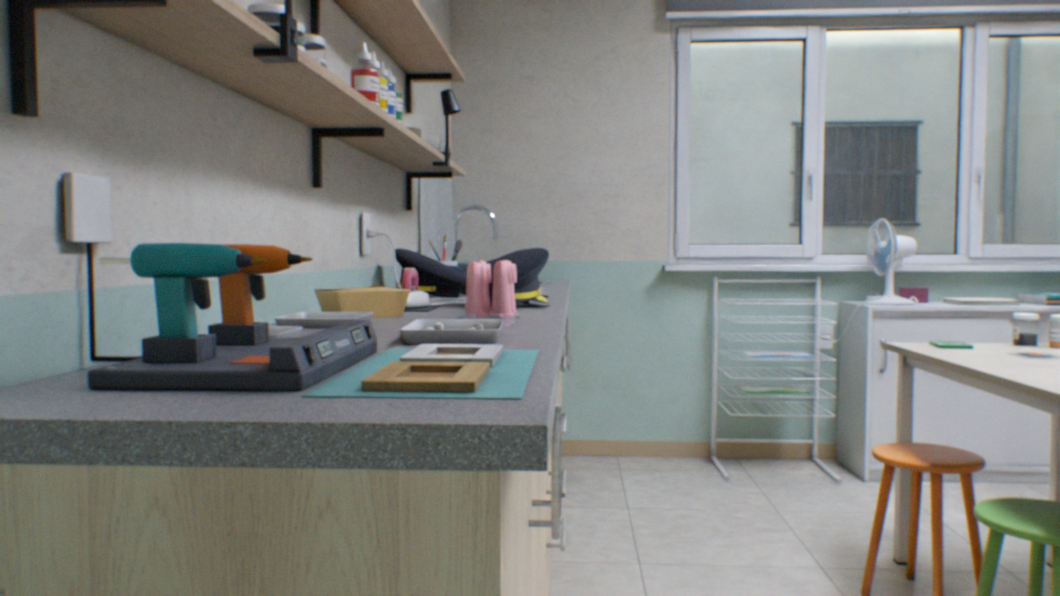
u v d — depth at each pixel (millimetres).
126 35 1117
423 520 718
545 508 1827
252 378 874
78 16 1027
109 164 1120
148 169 1222
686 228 4149
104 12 1010
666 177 4138
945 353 2494
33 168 963
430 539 718
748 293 4145
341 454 719
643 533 3069
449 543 717
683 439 4204
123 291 1155
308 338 956
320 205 2046
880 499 2485
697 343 4173
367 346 1149
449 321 1501
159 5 913
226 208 1494
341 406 792
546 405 797
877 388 3742
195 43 1159
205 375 877
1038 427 3735
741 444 4182
